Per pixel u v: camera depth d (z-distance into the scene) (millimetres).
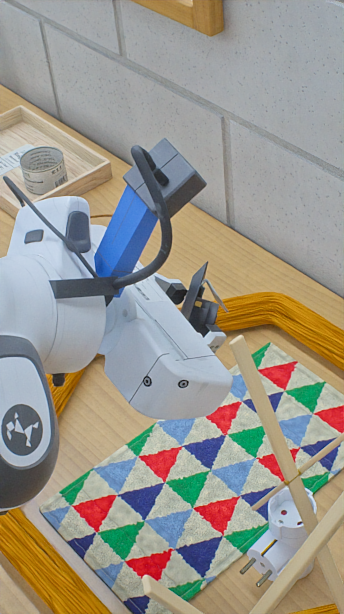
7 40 1508
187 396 689
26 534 897
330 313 1126
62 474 985
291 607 852
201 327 796
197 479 960
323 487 944
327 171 1051
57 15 1342
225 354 1091
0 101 1566
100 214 1306
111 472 976
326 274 1151
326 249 1124
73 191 1334
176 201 645
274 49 1012
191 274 1200
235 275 1191
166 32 1154
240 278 1186
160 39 1172
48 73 1456
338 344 1037
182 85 1185
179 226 1275
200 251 1232
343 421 999
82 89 1396
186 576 880
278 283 1173
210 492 947
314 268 1164
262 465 966
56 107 1497
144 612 857
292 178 1105
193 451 987
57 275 653
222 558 891
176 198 643
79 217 674
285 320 1084
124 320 712
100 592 880
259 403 600
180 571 884
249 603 858
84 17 1286
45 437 595
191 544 905
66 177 1363
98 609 827
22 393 588
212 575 878
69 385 1045
